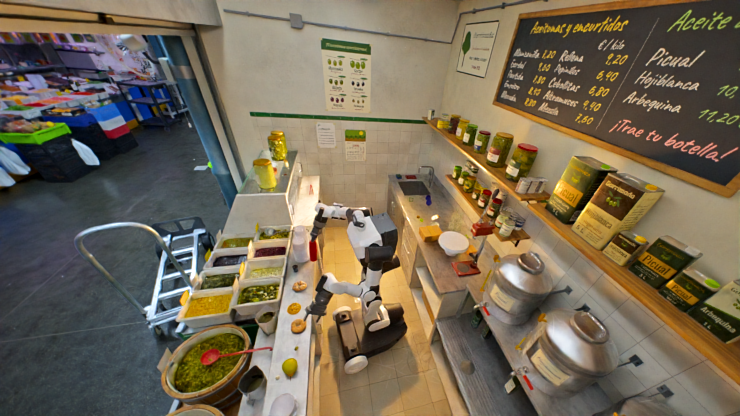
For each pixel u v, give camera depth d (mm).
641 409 909
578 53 1288
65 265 2671
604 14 1154
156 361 2020
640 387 1134
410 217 2567
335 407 1896
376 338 2204
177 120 6318
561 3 1374
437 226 2357
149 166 4616
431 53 2618
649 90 1012
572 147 1374
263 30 2177
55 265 2658
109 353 2031
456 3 2406
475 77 2238
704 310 806
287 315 1529
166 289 2565
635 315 1132
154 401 1809
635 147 1074
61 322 2189
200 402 1278
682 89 917
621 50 1098
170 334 2204
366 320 2109
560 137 1442
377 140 3056
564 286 1488
